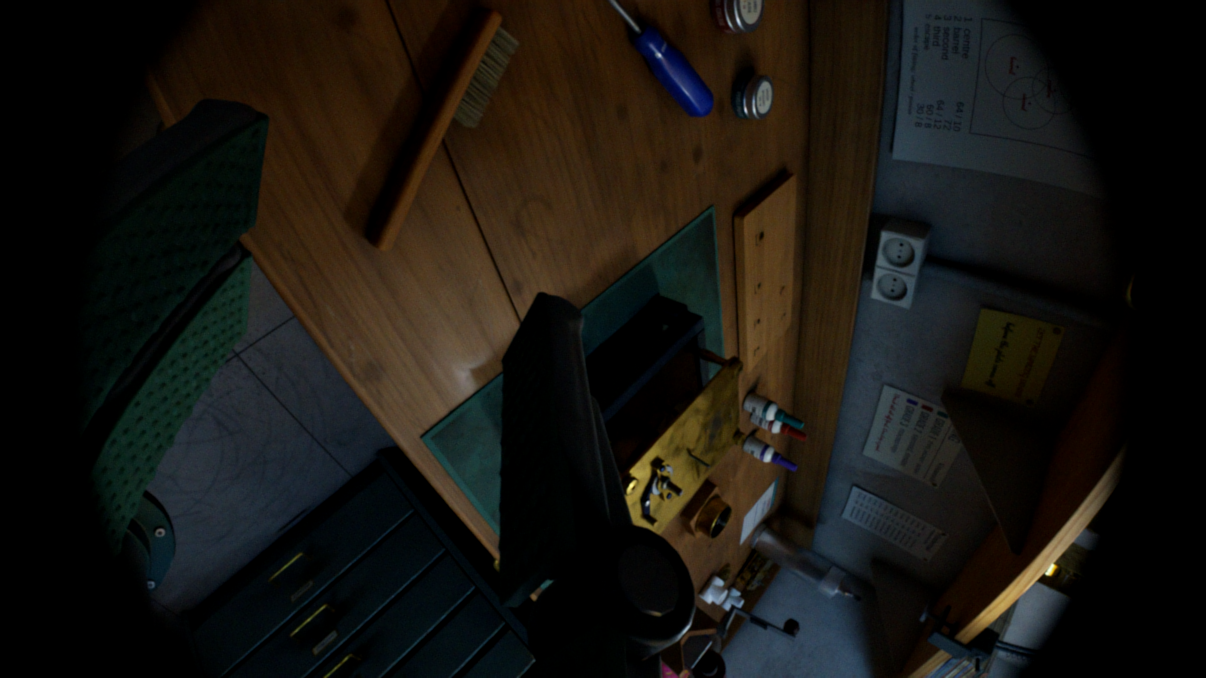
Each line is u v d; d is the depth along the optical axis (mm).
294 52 200
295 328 1052
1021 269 514
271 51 193
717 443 449
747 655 1132
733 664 1124
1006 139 447
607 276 412
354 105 229
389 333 288
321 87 215
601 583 68
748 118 457
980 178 493
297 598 1008
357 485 1274
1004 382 610
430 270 293
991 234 519
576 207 360
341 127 228
